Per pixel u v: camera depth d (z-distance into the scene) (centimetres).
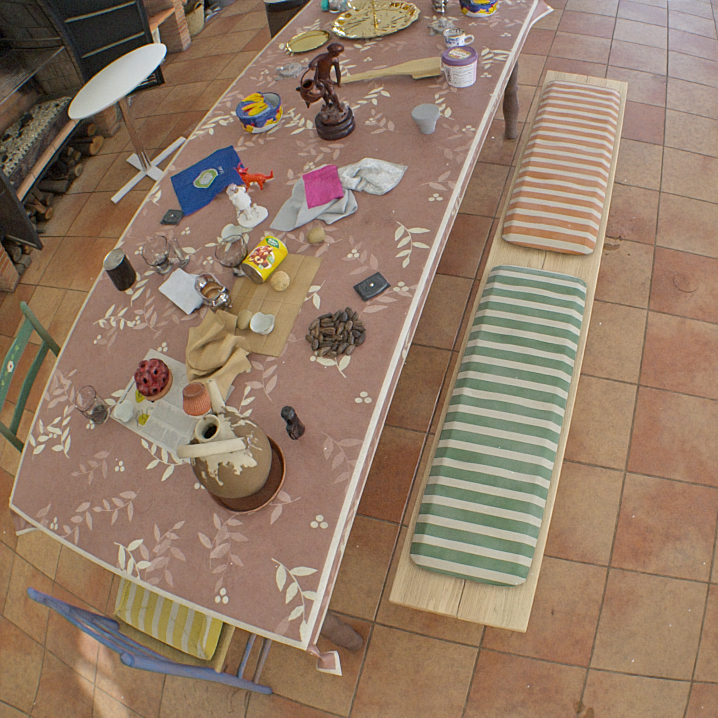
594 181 211.4
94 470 138.1
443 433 171.8
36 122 252.6
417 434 224.9
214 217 174.6
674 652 188.5
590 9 360.1
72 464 138.7
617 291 251.2
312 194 172.1
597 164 215.4
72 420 144.6
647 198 274.7
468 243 263.4
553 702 182.7
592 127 224.9
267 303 158.5
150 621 146.2
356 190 176.1
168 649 146.6
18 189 247.1
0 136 256.1
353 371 149.0
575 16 354.4
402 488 216.0
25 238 231.4
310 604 123.8
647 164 285.2
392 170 176.4
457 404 174.3
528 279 192.9
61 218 290.0
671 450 220.3
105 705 173.6
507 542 157.1
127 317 159.1
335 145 186.4
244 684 161.5
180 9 333.2
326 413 144.4
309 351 152.1
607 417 226.6
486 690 185.0
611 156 220.5
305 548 129.8
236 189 160.6
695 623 192.5
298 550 129.7
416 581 156.8
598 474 217.0
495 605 153.8
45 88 274.9
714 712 178.0
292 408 134.5
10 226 229.6
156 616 146.8
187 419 144.3
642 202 273.6
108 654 184.4
